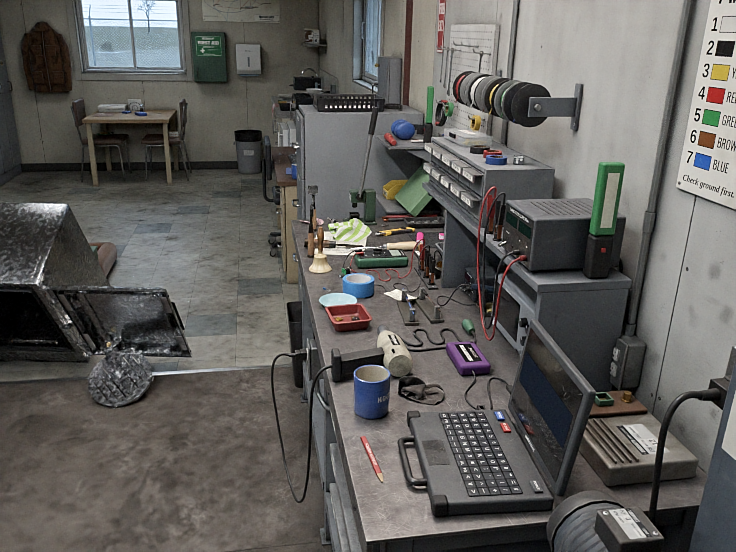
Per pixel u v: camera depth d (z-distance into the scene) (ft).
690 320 4.399
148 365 10.631
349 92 18.939
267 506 8.201
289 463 9.018
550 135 6.345
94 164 23.786
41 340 11.296
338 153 10.857
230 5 25.284
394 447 4.480
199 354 11.950
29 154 25.931
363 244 8.668
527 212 4.916
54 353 11.311
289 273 15.257
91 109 25.743
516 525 3.803
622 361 4.918
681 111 4.405
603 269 4.797
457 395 5.135
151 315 10.457
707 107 4.122
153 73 25.683
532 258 4.845
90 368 11.384
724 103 3.973
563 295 4.769
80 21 24.853
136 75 25.555
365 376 4.935
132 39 25.380
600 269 4.793
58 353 11.308
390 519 3.821
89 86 25.444
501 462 4.176
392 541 3.688
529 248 4.860
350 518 4.731
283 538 7.694
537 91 5.768
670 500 4.028
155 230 19.068
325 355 5.717
